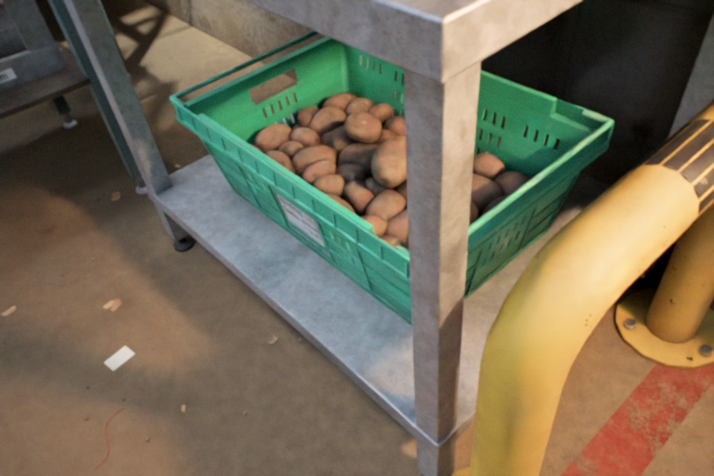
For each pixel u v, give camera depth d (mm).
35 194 1440
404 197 943
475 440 630
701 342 977
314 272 951
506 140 977
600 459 858
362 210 948
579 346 499
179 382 1012
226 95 1058
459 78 391
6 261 1274
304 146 1075
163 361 1047
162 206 1130
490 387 535
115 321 1125
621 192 538
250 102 1094
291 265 967
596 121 861
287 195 839
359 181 969
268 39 1743
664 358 960
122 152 1323
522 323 496
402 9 346
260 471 886
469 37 351
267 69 1094
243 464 896
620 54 957
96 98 1233
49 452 941
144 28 2103
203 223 1063
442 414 685
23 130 1662
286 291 926
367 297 903
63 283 1211
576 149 798
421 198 469
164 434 944
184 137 1573
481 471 646
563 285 485
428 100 401
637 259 501
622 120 1015
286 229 1024
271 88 1727
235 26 1851
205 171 1179
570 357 500
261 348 1048
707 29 762
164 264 1227
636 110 986
